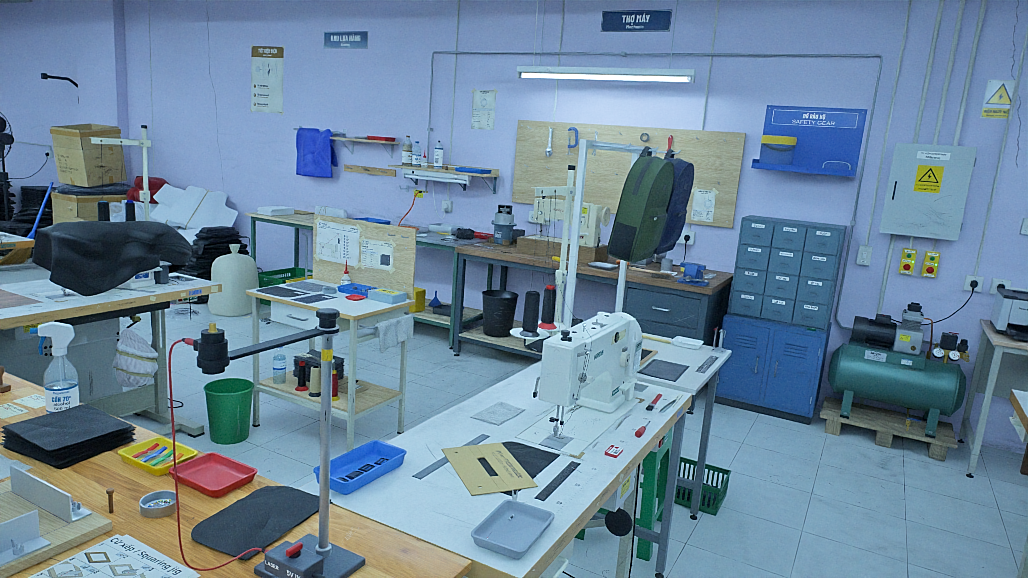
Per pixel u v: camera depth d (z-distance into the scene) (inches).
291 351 187.74
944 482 138.33
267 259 263.84
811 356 159.88
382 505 56.34
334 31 232.43
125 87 288.34
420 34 216.38
